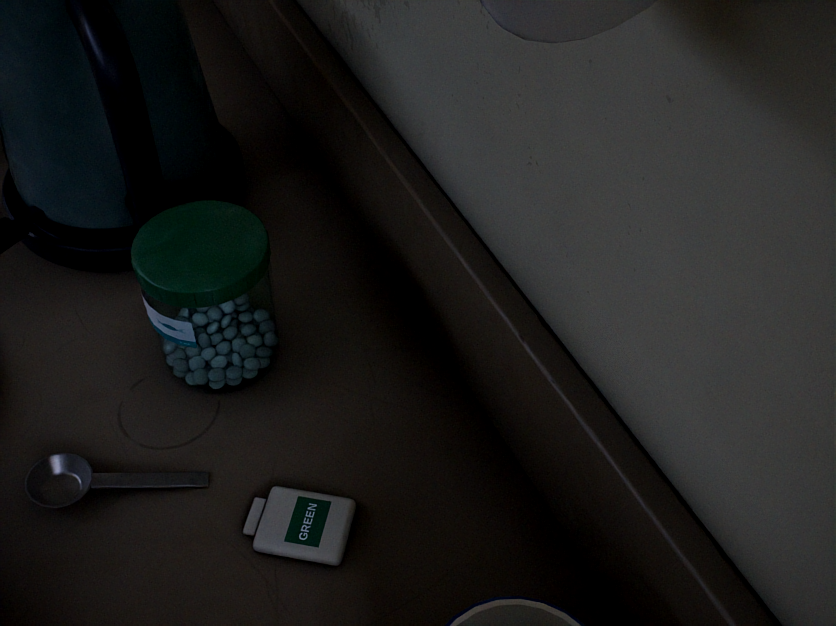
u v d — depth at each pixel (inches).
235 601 19.91
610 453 17.90
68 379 23.91
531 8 9.52
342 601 19.94
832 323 12.32
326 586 20.17
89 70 22.79
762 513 15.19
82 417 23.11
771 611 15.88
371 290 26.21
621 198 16.00
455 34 19.83
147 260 21.23
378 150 24.31
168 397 23.57
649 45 13.96
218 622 19.59
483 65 19.11
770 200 12.65
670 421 16.89
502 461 22.40
